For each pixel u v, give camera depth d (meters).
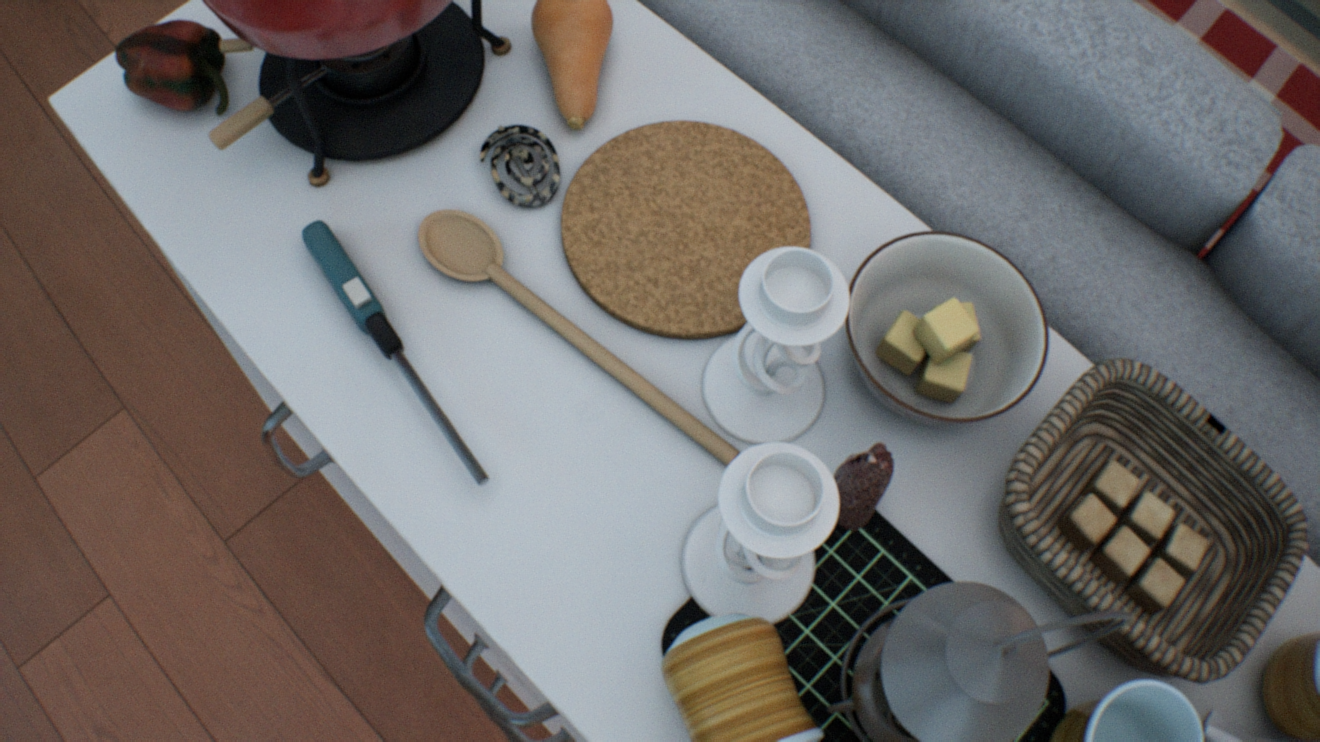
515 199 0.841
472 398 0.769
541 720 0.786
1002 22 0.926
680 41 0.928
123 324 1.762
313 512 1.589
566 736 1.001
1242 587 0.636
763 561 0.664
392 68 0.871
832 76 1.017
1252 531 0.654
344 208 0.855
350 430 0.760
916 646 0.545
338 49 0.737
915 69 1.018
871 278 0.751
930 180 0.958
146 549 1.564
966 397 0.741
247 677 1.463
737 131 0.864
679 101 0.895
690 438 0.747
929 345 0.715
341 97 0.884
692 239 0.814
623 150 0.858
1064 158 0.954
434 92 0.892
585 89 0.866
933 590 0.569
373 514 1.095
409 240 0.838
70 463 1.637
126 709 1.439
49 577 1.542
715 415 0.752
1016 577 0.683
